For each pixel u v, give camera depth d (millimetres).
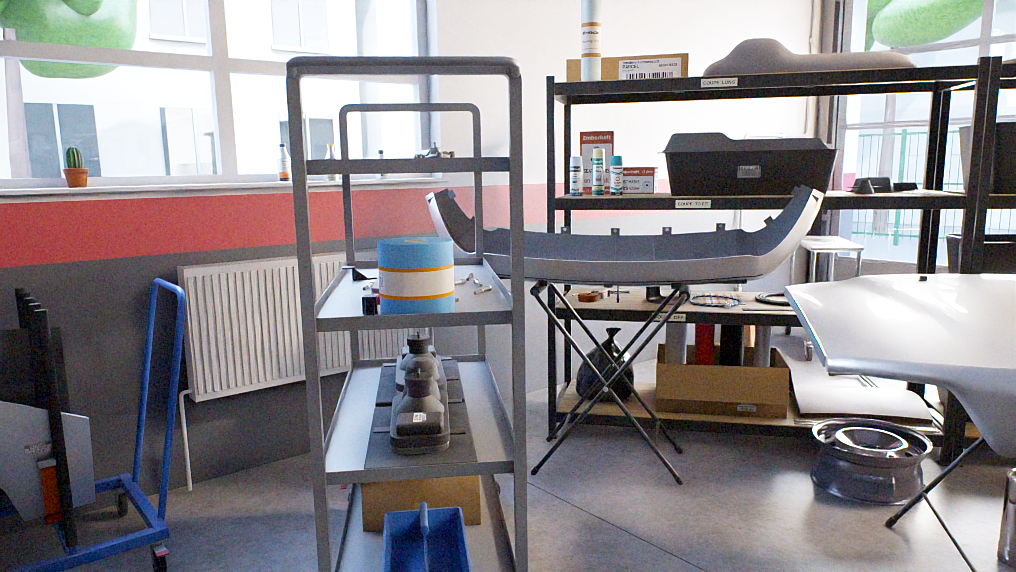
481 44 3996
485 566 2220
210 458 3343
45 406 2396
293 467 3474
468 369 2856
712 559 2608
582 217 4657
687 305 3654
